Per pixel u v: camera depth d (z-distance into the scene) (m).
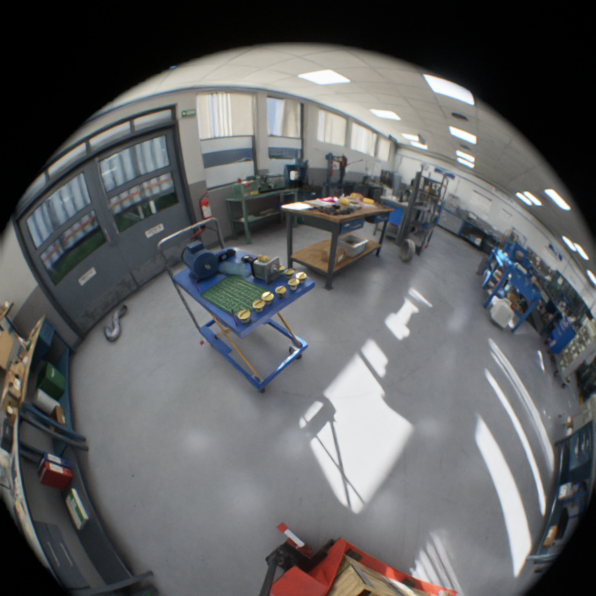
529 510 0.585
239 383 1.497
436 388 1.470
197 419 1.326
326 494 1.070
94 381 1.453
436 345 1.738
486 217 3.529
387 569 0.639
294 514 0.999
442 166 3.280
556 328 1.517
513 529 0.560
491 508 0.803
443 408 1.365
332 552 0.711
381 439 1.260
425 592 0.427
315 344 1.709
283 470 1.157
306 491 1.083
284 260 2.540
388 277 2.384
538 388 1.395
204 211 2.218
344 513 0.996
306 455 1.213
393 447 1.223
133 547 0.679
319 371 1.562
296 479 1.126
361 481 1.108
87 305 1.710
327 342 1.723
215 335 1.449
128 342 1.748
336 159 2.744
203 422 1.316
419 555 0.747
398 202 2.497
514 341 1.876
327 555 0.716
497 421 1.244
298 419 1.349
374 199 4.996
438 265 2.855
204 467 1.139
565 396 1.219
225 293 0.921
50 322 1.143
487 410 1.319
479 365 1.608
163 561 0.685
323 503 1.038
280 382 1.506
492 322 2.026
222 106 0.881
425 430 1.275
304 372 1.556
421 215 3.228
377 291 2.177
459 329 1.896
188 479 1.081
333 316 1.905
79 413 1.226
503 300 1.732
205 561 0.760
